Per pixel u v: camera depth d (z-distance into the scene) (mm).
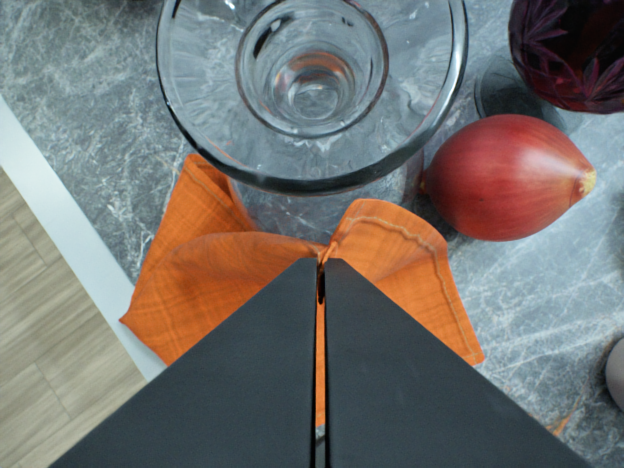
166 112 295
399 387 51
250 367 56
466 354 264
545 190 202
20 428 1085
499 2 283
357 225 131
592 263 265
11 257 1127
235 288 265
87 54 303
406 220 144
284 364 56
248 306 79
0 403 1095
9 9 311
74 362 1089
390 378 53
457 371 54
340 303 81
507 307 266
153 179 291
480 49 282
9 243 1131
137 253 288
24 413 1088
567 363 261
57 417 1080
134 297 281
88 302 1100
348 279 97
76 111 300
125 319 266
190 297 262
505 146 205
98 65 302
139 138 295
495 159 206
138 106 297
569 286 264
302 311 76
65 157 298
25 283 1118
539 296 265
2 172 1150
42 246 1123
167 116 294
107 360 1083
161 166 292
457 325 266
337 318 73
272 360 58
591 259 265
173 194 276
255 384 51
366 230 136
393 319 72
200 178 272
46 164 301
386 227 140
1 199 1143
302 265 111
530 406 260
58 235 296
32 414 1086
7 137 305
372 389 50
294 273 103
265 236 158
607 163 269
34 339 1102
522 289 266
